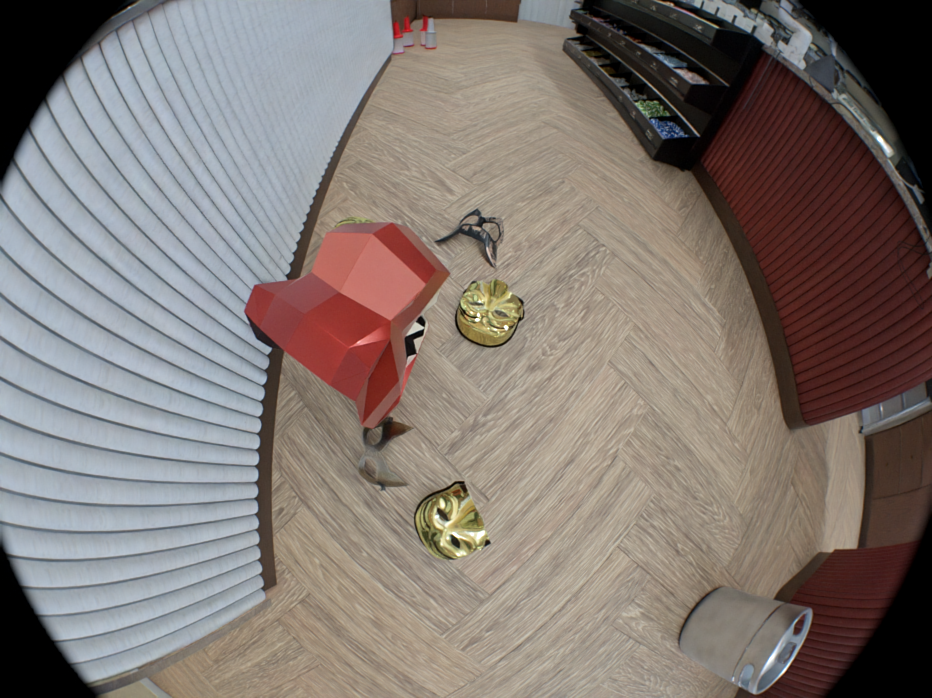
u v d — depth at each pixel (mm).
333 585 579
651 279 864
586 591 587
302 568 587
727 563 578
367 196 935
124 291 225
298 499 643
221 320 469
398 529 635
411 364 659
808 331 595
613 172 1034
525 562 616
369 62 1005
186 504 336
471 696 479
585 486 673
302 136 652
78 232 122
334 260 505
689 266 896
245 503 502
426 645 538
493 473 681
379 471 637
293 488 651
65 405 128
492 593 590
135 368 259
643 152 1122
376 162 999
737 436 708
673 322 819
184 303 358
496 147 1041
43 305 85
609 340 791
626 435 712
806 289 585
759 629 267
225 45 219
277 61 399
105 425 194
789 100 315
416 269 495
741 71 432
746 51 319
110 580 119
